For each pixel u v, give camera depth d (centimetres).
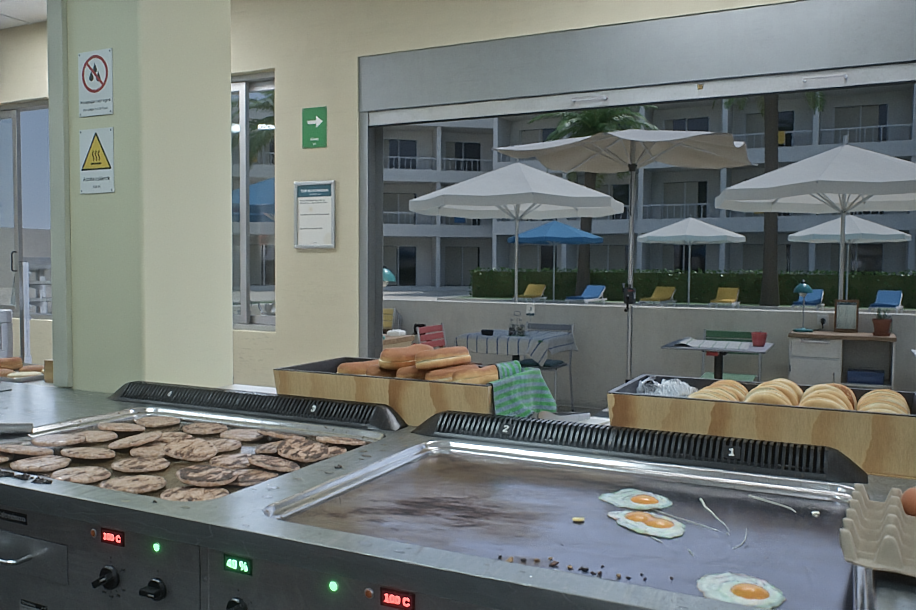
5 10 459.8
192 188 260.9
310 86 396.4
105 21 246.1
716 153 667.4
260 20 408.3
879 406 165.5
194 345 263.7
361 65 383.7
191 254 261.3
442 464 171.1
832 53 294.5
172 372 255.4
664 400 177.9
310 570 117.8
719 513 138.3
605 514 137.3
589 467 166.8
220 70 270.8
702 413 174.6
